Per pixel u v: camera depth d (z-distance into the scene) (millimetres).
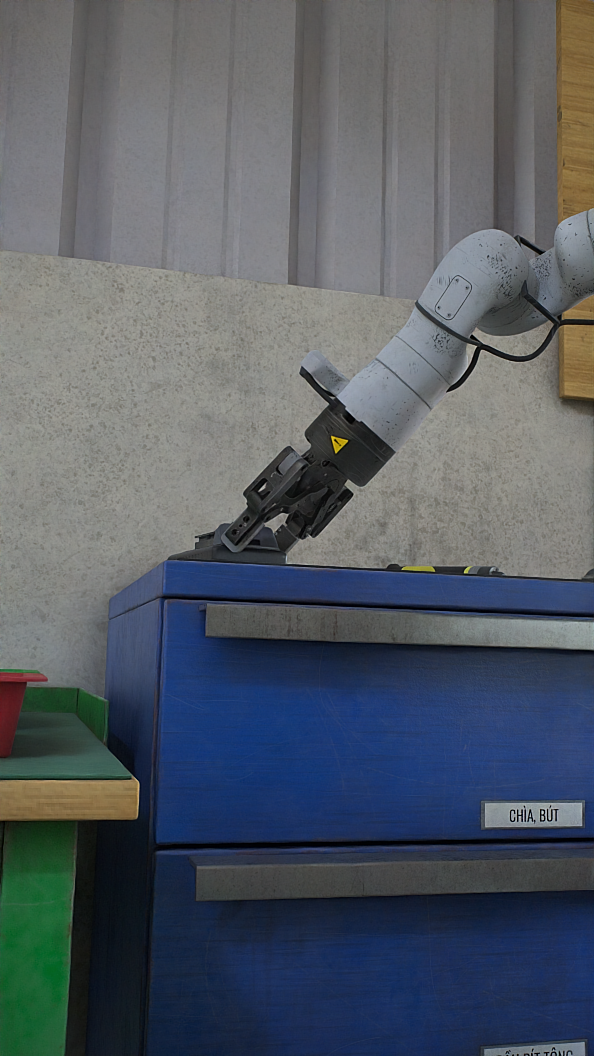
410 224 1597
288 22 1588
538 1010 791
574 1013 798
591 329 1438
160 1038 719
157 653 768
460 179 1630
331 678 783
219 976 734
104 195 1495
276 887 719
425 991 771
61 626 1226
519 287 883
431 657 806
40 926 568
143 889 755
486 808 800
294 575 786
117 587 1248
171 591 760
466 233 1620
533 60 1694
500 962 788
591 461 1437
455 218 1619
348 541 1331
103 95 1527
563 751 824
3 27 1474
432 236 1604
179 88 1533
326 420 917
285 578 784
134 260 1477
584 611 845
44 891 571
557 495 1417
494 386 1414
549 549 1403
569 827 816
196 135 1526
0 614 1210
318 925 757
